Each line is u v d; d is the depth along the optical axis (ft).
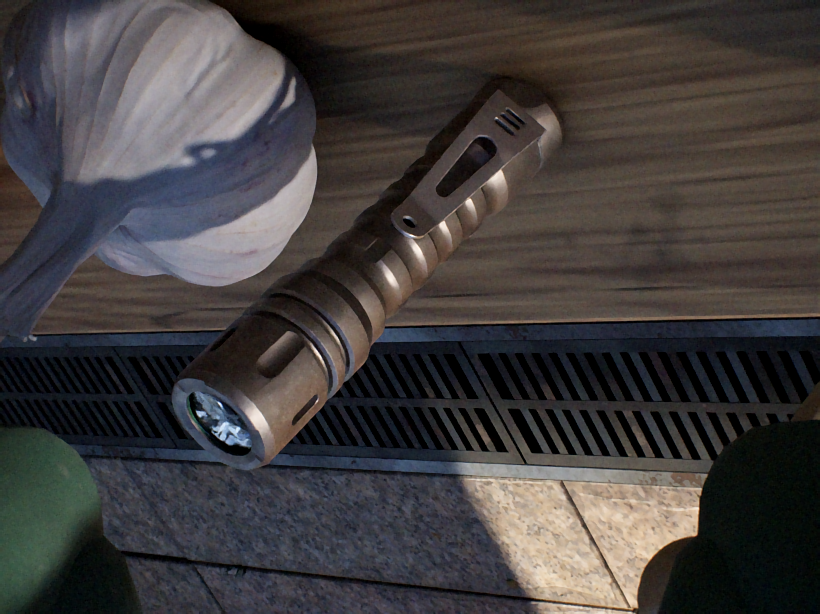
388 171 1.197
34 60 1.120
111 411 7.180
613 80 1.040
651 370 5.263
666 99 1.026
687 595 0.300
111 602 0.301
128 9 1.111
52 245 1.098
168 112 1.095
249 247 1.144
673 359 5.160
